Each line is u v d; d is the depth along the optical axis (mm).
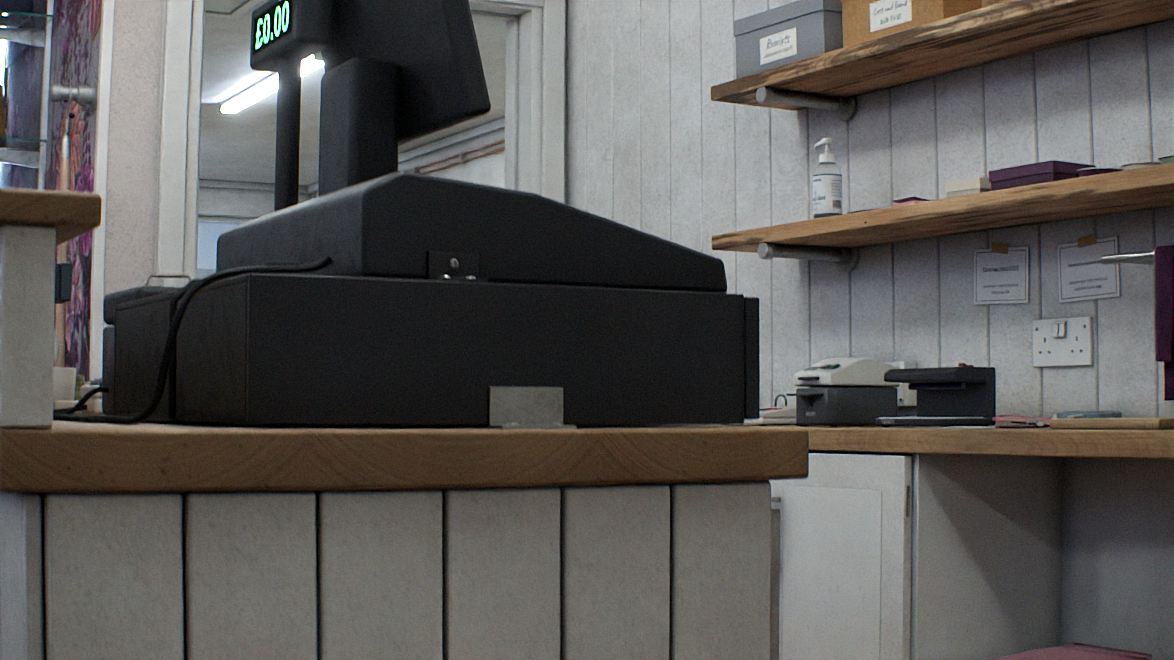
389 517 1091
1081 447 2314
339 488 1069
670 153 4038
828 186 3208
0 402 961
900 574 2657
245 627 1036
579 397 1212
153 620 1006
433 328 1156
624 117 4234
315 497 1067
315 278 1114
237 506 1039
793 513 2920
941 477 2684
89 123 3969
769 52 3315
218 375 1150
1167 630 2594
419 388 1149
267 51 1467
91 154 3930
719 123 3848
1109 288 2759
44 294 977
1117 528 2707
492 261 1204
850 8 3086
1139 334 2699
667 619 1194
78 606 983
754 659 1231
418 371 1149
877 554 2709
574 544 1159
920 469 2662
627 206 4207
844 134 3432
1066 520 2815
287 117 1451
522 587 1137
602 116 4334
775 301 3634
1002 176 2724
